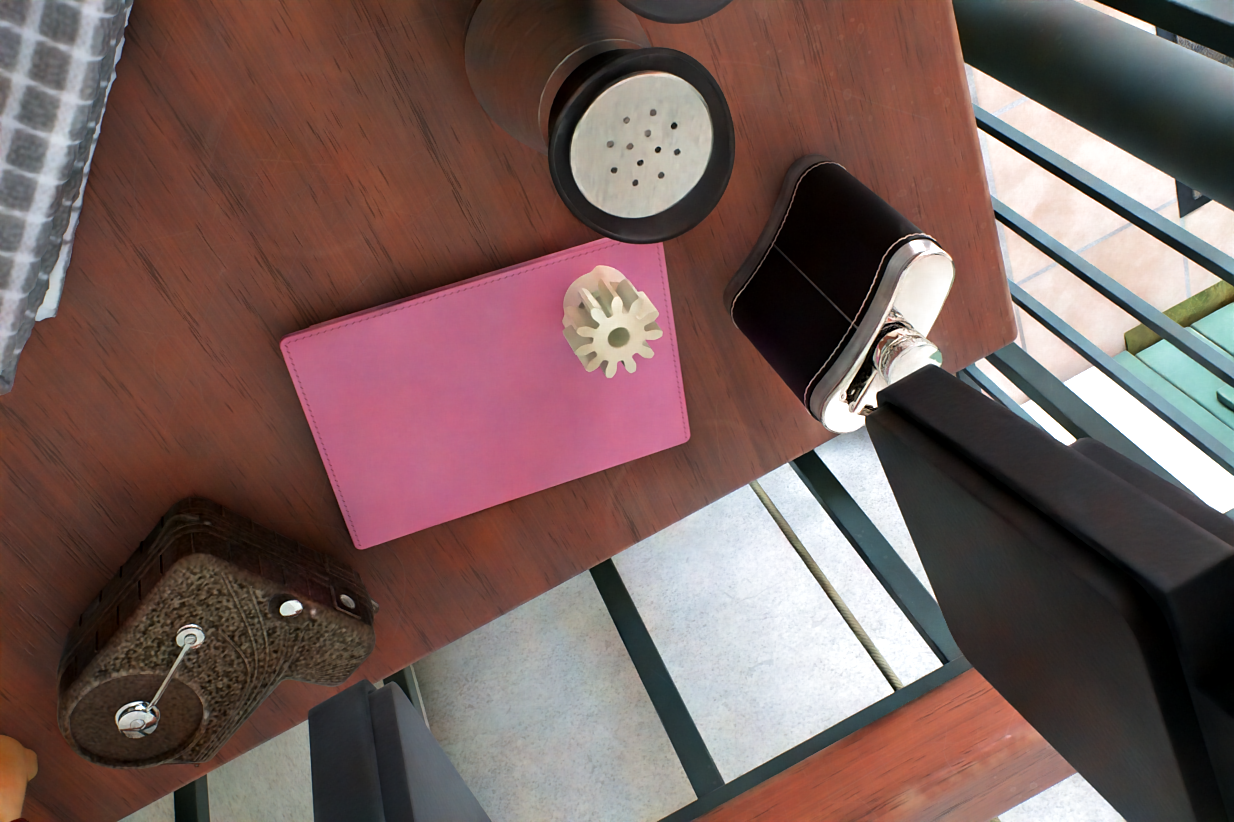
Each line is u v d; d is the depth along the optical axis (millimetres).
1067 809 1281
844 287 414
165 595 421
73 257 391
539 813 1514
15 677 469
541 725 1612
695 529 1771
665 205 328
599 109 307
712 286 474
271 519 467
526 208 432
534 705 1641
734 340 491
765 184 457
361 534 473
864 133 458
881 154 466
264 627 442
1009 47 734
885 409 105
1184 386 1642
